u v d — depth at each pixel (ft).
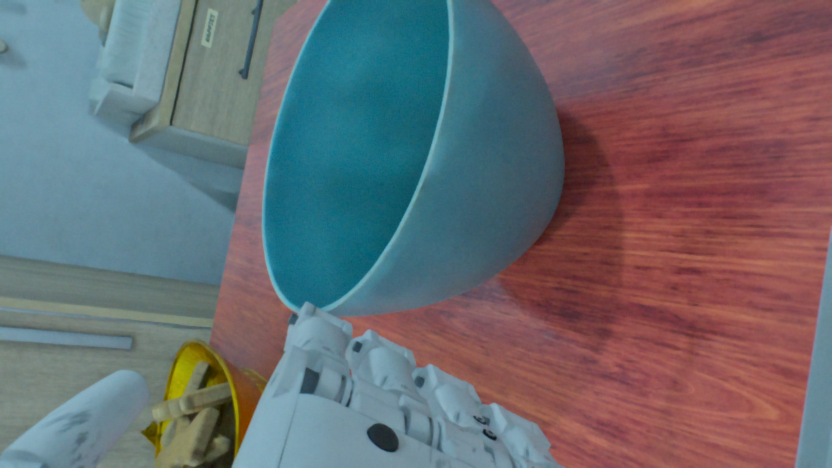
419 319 1.309
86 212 4.838
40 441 0.338
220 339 2.561
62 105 4.685
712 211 0.781
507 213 0.789
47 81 4.617
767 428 0.677
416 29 1.075
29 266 3.976
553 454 0.928
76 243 4.817
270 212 1.125
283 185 1.161
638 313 0.846
